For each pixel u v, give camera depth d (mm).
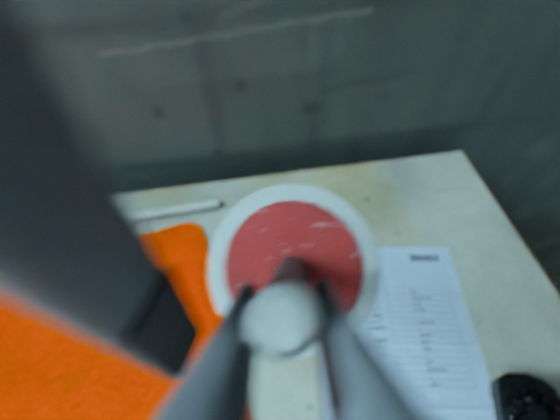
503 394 307
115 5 341
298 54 409
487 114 529
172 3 347
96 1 336
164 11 352
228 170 545
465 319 381
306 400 339
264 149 521
